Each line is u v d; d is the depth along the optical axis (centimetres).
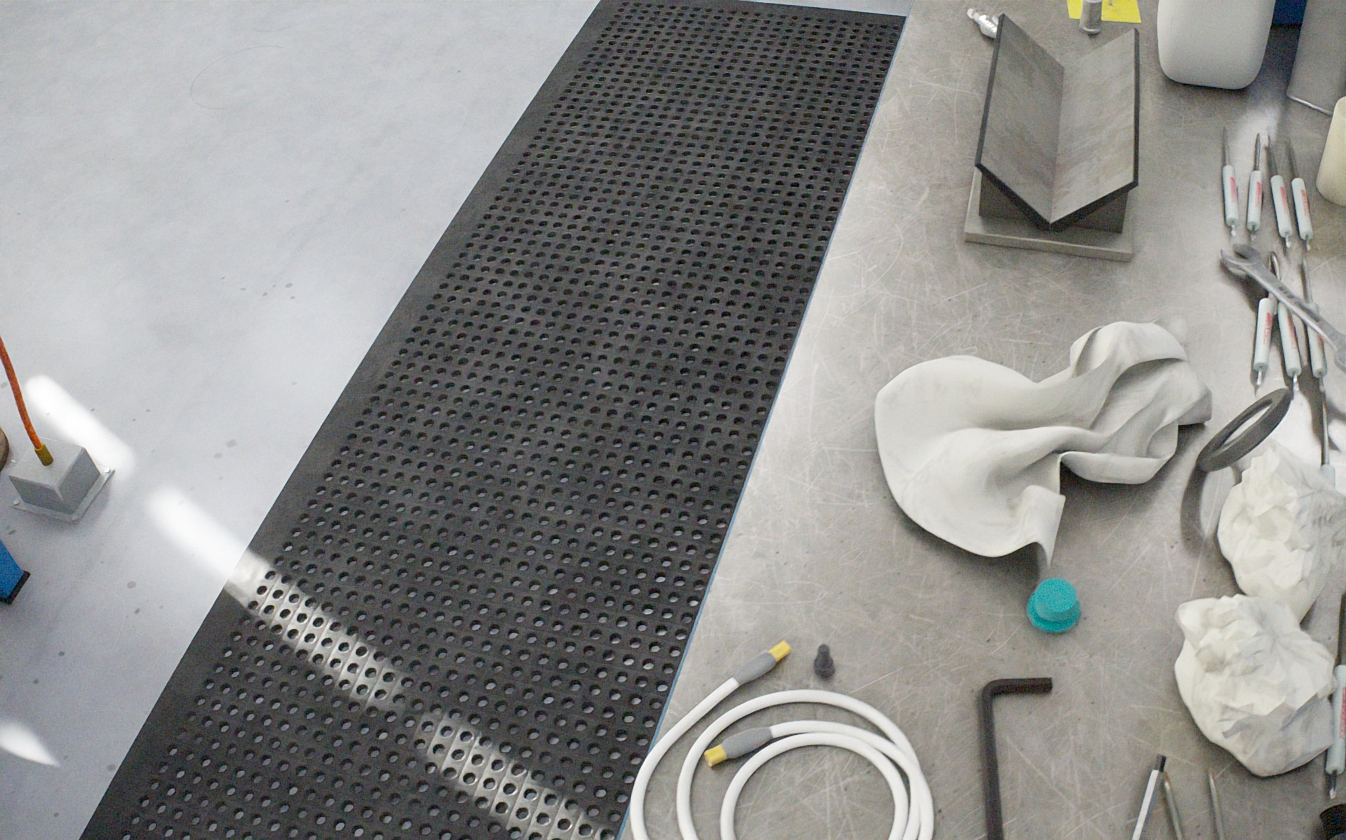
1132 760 76.7
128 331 250.4
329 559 206.7
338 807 176.9
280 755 183.1
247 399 234.3
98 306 256.7
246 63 316.2
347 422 227.1
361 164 280.5
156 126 300.9
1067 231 108.0
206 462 224.6
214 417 231.9
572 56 301.5
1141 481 89.4
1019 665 82.1
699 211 257.5
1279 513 79.0
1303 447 91.8
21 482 215.8
